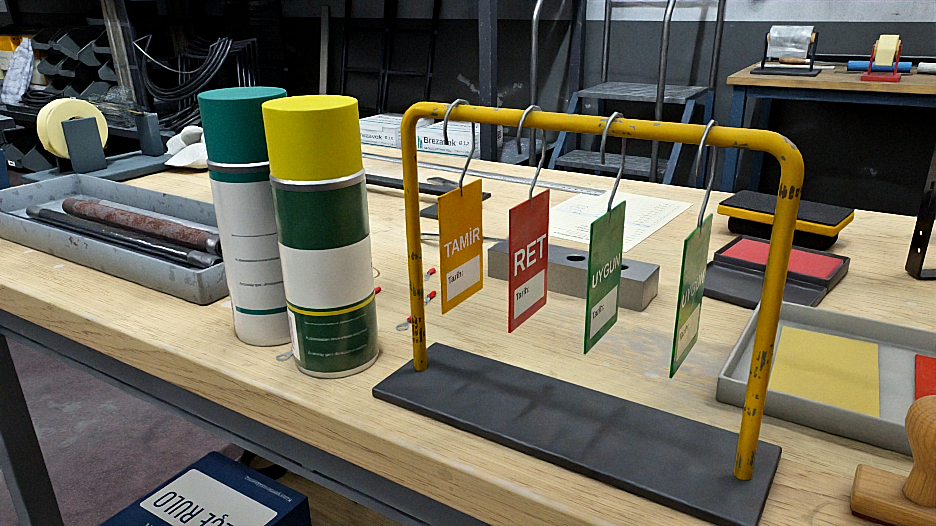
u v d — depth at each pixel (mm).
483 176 1037
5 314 864
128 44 3760
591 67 3127
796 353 522
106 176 1022
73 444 1874
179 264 675
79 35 4243
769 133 321
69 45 4221
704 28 2815
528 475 405
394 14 3566
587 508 379
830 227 699
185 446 1855
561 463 409
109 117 3816
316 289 480
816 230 709
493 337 564
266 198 512
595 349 543
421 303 482
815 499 383
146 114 1105
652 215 851
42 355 2336
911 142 2562
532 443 420
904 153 2586
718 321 584
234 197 508
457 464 417
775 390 449
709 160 2980
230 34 3902
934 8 2397
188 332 582
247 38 3837
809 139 2742
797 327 566
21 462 1030
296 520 1121
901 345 534
